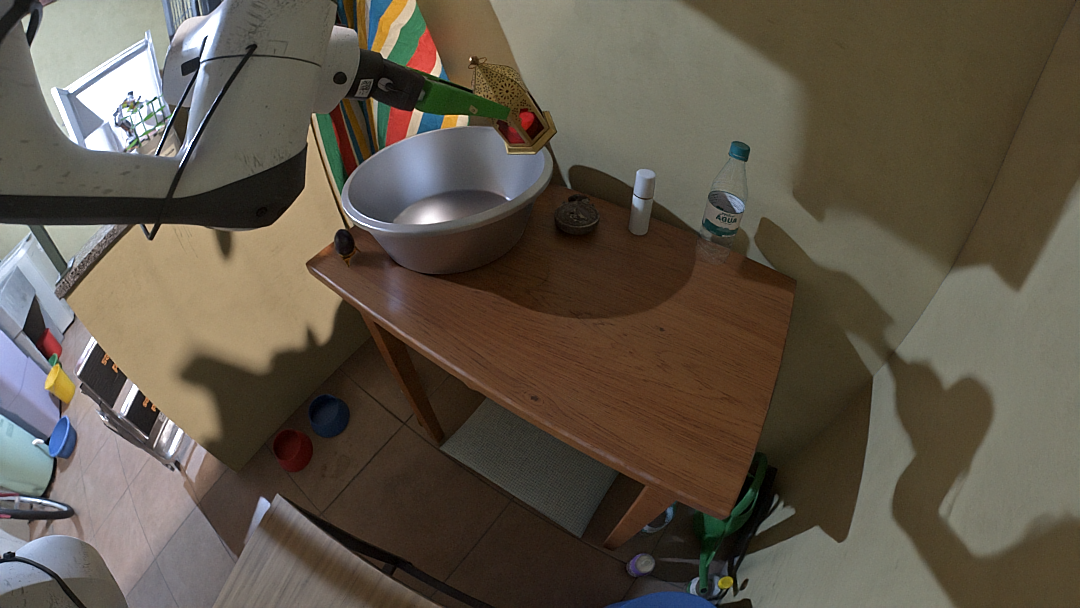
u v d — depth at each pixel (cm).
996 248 25.5
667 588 89.2
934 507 24.2
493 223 56.8
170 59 14.4
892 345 57.2
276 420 123.1
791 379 80.5
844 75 38.2
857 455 56.1
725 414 46.4
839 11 31.6
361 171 66.5
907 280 48.7
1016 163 19.6
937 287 44.0
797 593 45.8
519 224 63.5
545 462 114.0
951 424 28.6
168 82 15.6
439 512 108.4
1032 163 16.0
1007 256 22.5
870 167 44.1
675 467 42.2
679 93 58.4
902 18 24.6
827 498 59.4
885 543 30.9
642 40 55.3
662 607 57.3
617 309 59.1
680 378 50.5
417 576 83.1
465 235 56.1
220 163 16.1
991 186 26.7
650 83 60.2
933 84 27.2
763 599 56.5
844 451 63.1
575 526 101.9
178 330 78.2
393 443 124.2
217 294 88.4
